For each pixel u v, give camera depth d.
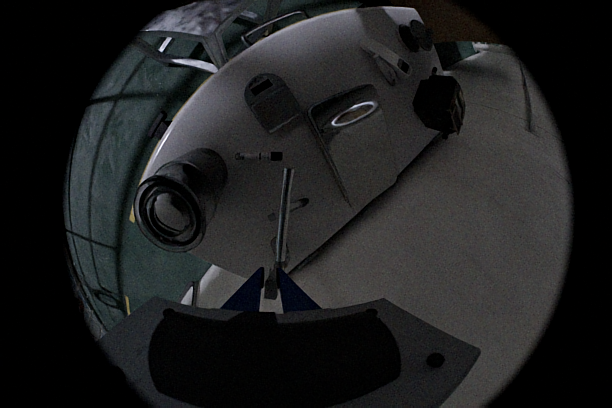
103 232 0.356
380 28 0.147
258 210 0.309
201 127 0.178
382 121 0.249
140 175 0.463
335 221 0.416
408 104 0.295
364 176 0.307
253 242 0.347
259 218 0.320
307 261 0.453
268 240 0.362
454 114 0.214
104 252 0.386
